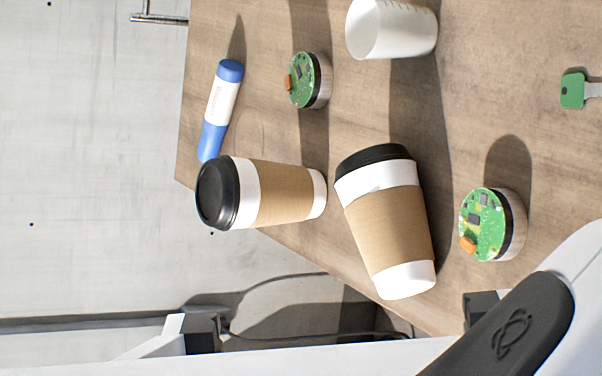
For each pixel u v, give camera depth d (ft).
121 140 6.930
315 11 3.157
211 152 3.697
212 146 3.684
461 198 2.526
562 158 2.222
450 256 2.563
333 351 0.810
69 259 6.950
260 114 3.477
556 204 2.237
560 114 2.228
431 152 2.634
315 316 7.988
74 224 6.911
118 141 6.922
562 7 2.225
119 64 6.804
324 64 3.059
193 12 3.981
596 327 0.393
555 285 0.426
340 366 0.786
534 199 2.298
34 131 6.643
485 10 2.451
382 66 2.833
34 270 6.854
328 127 3.085
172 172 7.156
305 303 7.917
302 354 0.810
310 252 3.175
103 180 6.935
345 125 3.000
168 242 7.263
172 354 0.928
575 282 0.423
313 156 3.162
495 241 2.311
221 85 3.559
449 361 0.460
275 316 7.817
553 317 0.409
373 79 2.872
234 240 7.505
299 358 0.804
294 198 3.005
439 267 2.602
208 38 3.856
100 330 7.174
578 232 0.449
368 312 8.204
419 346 0.805
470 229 2.389
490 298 0.956
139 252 7.177
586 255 0.430
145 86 6.923
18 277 6.814
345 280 2.995
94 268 7.049
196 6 3.956
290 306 7.860
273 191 2.962
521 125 2.337
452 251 2.556
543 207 2.273
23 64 6.514
